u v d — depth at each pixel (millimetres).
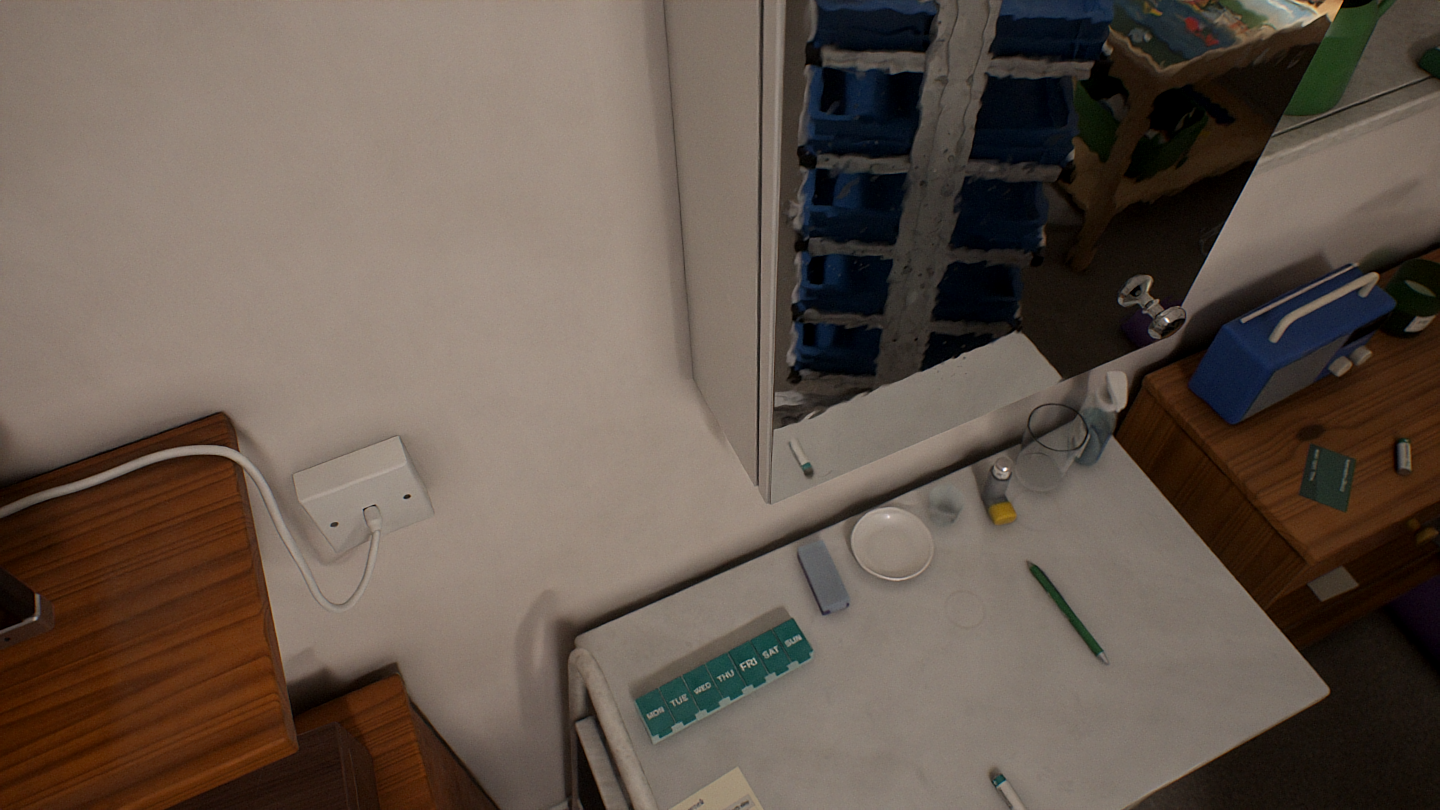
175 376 651
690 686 1080
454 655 1103
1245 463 1219
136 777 536
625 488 997
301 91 544
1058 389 1273
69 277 566
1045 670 1110
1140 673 1105
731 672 1088
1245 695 1087
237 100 532
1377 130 1122
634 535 1077
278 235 605
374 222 628
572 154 656
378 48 544
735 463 1055
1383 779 1751
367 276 658
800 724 1081
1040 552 1198
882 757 1058
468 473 866
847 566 1194
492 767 1399
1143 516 1224
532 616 1114
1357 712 1822
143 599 600
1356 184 1203
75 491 646
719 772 1053
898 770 1049
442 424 802
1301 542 1153
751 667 1091
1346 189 1201
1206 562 1184
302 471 769
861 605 1163
